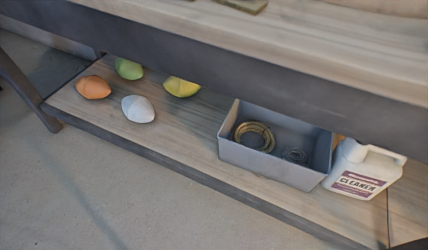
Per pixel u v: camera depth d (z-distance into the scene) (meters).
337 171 0.882
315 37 0.415
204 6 0.471
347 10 0.482
